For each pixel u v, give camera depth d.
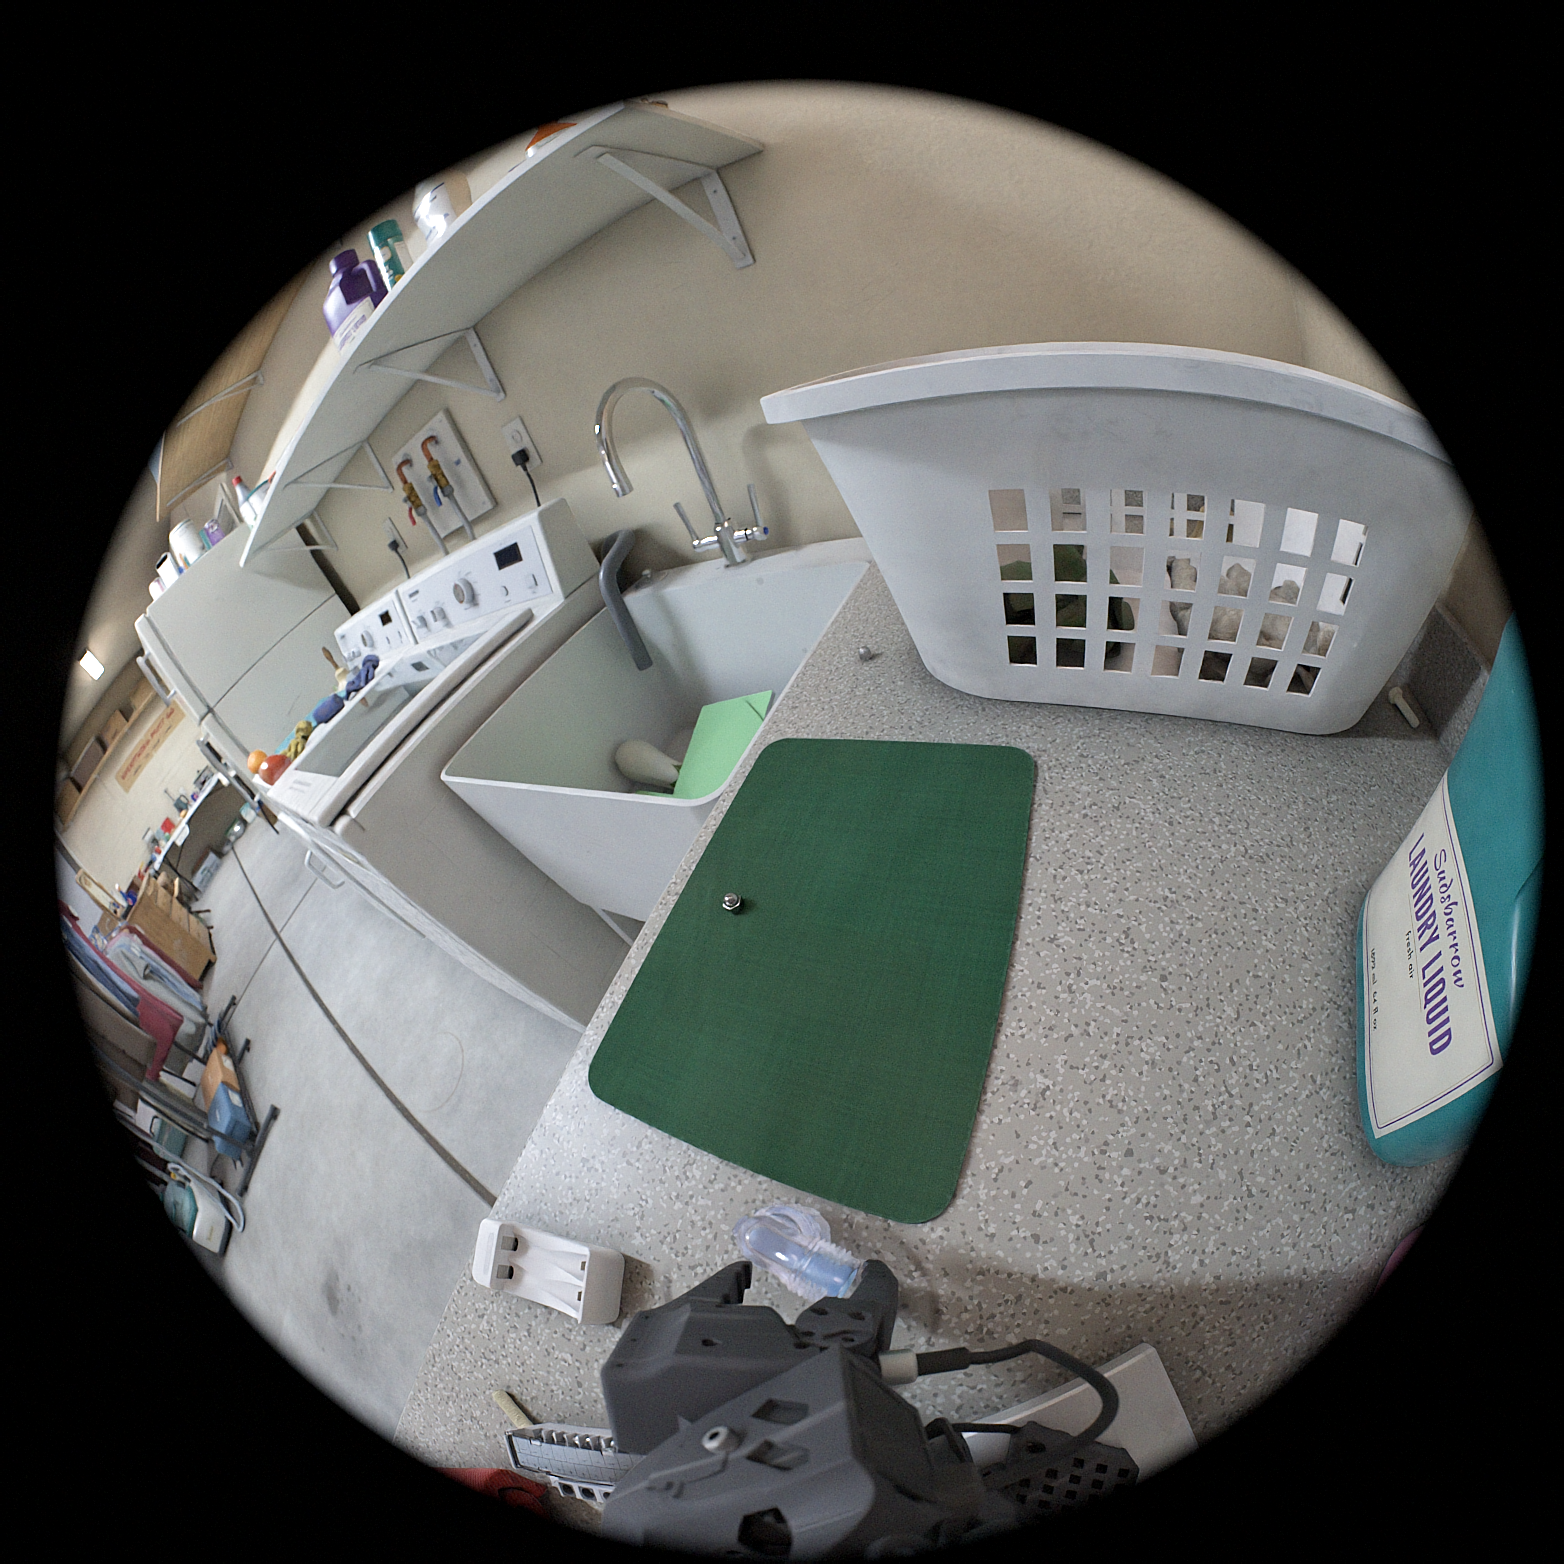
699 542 0.831
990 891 0.284
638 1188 0.225
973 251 0.389
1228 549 0.209
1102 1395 0.059
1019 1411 0.108
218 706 1.050
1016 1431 0.096
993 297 0.433
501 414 0.770
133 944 1.163
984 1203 0.183
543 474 0.871
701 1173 0.224
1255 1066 0.175
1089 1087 0.201
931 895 0.294
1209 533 0.208
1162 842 0.269
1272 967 0.200
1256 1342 0.090
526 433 0.793
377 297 0.396
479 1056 1.339
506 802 0.617
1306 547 0.330
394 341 0.465
